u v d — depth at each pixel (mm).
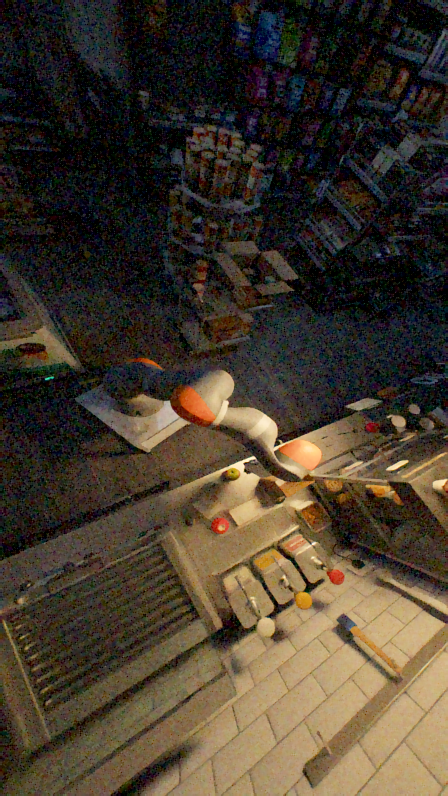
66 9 2122
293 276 1675
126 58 2070
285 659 726
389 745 477
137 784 562
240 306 1785
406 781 428
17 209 2126
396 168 1801
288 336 2780
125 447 1953
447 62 2635
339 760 481
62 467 1802
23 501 1676
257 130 2734
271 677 688
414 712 510
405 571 883
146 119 2296
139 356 2260
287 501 1168
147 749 510
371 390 2786
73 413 1951
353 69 2457
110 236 2685
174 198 1794
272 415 2370
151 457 1972
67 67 2518
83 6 1901
